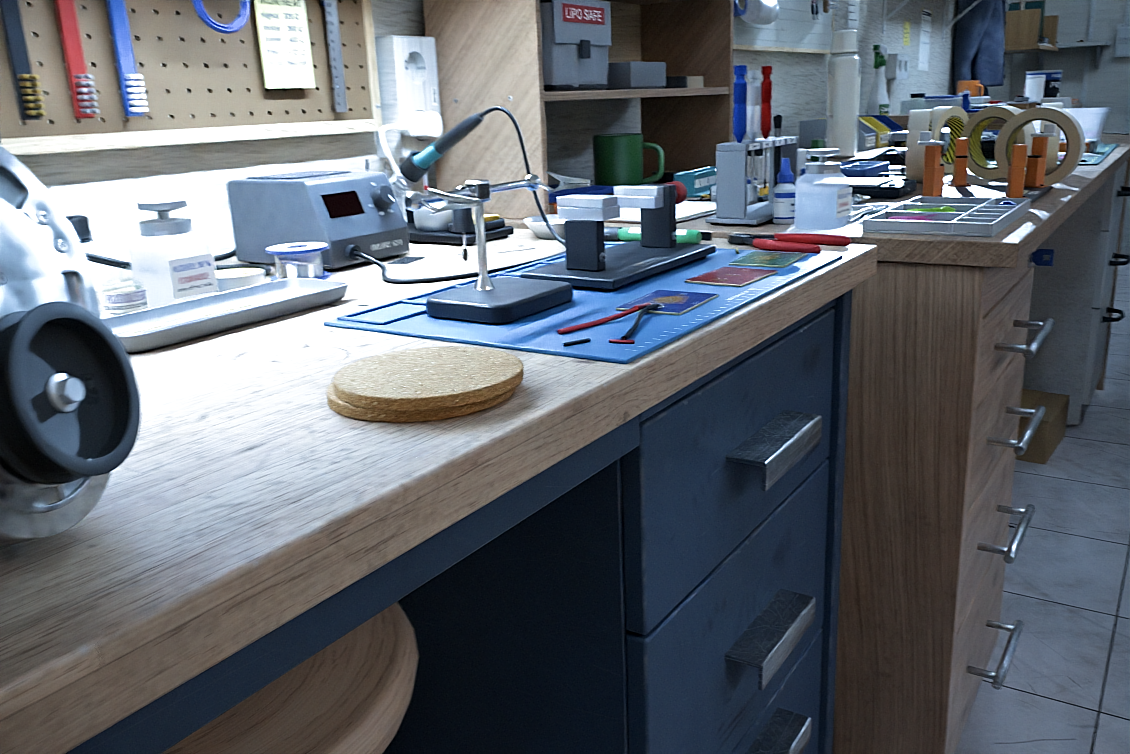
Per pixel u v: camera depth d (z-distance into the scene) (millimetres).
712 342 631
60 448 311
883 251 985
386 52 1198
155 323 695
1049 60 4926
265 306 698
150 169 984
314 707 481
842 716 1157
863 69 2925
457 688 789
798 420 825
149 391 538
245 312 684
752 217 1109
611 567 668
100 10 896
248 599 329
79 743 283
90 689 283
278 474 407
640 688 684
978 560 1195
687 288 748
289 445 442
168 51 959
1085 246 2400
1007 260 923
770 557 869
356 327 667
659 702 701
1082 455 2349
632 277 762
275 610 340
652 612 673
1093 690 1446
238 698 366
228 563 329
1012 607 1683
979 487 1133
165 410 502
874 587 1091
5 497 315
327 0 1107
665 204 867
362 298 777
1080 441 2440
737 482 779
